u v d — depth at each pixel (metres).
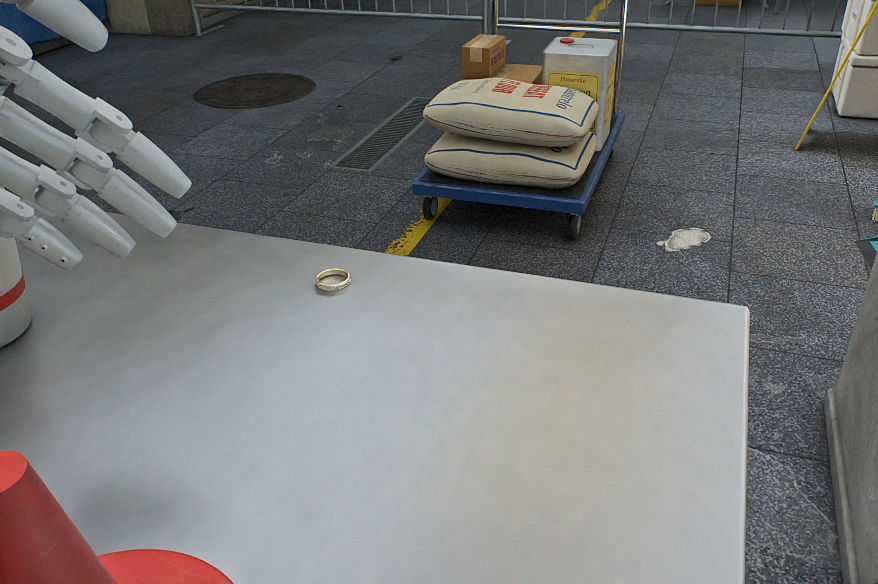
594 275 2.363
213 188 3.029
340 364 0.383
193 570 0.110
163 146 3.455
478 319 0.414
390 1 6.179
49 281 0.464
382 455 0.327
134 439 0.340
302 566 0.279
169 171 0.315
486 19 4.591
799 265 2.378
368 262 0.472
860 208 2.707
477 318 0.415
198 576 0.109
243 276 0.462
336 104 3.907
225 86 4.230
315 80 4.293
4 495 0.075
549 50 2.705
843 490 1.507
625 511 0.296
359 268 0.466
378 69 4.450
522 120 2.405
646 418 0.342
